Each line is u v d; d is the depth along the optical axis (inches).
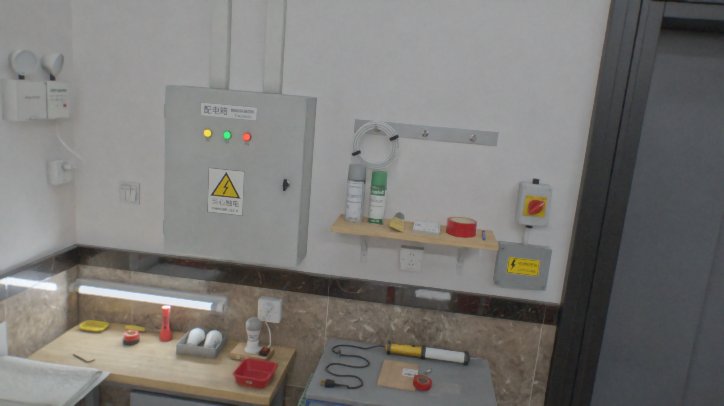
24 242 75.52
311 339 84.05
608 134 72.57
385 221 77.98
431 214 78.74
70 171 81.15
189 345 78.90
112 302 87.38
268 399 70.58
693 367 89.62
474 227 73.10
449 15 73.34
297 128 72.53
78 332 83.22
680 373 88.50
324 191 80.18
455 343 81.12
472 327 80.31
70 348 78.36
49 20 75.72
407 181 78.30
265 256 76.55
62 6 78.01
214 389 71.35
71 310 86.36
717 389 89.79
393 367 74.81
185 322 86.35
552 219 76.63
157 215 84.38
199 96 73.46
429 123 76.36
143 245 85.65
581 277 76.60
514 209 77.06
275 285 82.72
